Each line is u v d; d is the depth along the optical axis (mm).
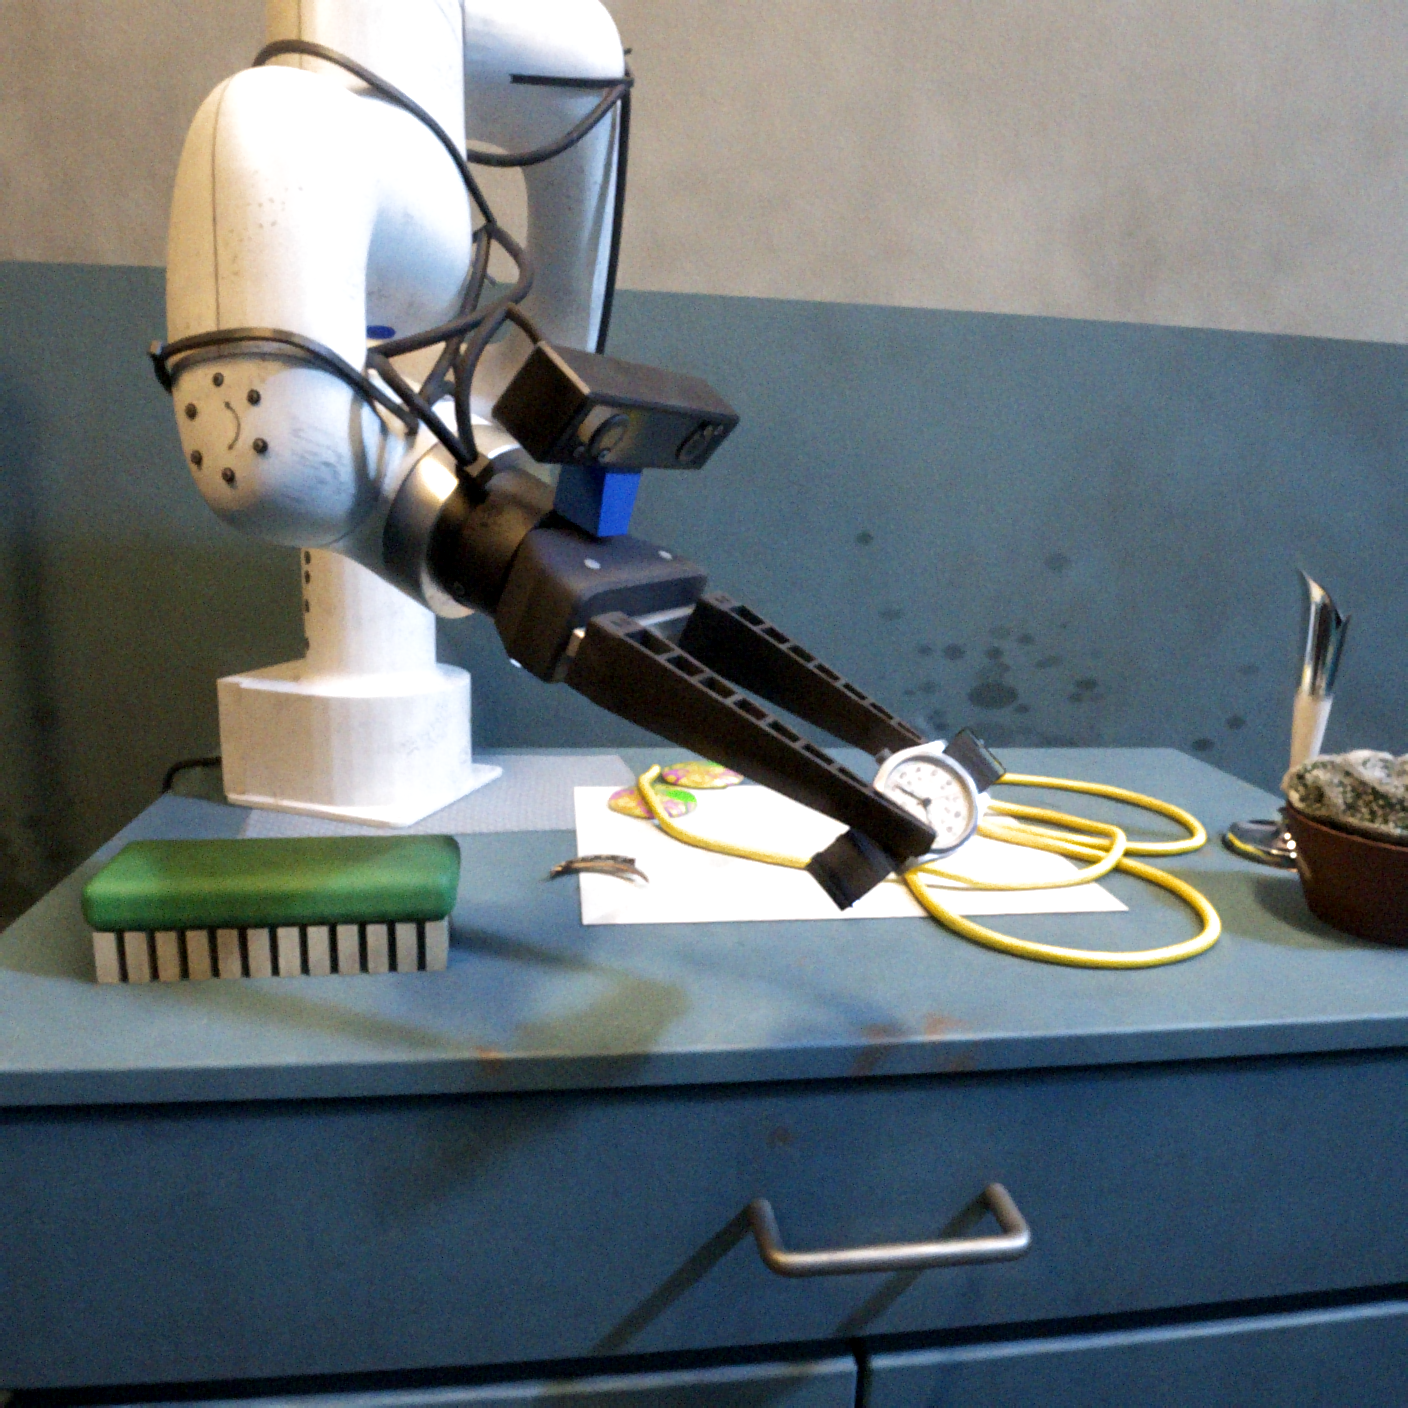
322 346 360
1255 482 874
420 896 446
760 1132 421
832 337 803
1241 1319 485
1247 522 881
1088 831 662
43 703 784
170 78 707
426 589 411
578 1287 426
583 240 576
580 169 551
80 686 785
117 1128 385
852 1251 400
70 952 458
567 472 395
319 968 447
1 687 778
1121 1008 445
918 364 816
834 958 483
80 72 698
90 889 424
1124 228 815
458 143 433
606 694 357
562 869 563
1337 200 832
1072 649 885
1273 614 903
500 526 396
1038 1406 473
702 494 816
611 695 356
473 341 375
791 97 762
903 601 856
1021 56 777
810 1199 431
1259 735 927
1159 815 709
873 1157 431
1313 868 531
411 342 393
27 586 765
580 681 360
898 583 852
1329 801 521
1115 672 895
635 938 496
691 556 825
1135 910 549
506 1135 406
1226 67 798
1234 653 906
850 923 522
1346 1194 470
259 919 437
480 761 776
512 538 394
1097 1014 440
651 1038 410
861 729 413
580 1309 429
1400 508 897
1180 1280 468
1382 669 929
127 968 444
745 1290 437
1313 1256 476
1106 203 809
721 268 783
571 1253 422
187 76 708
